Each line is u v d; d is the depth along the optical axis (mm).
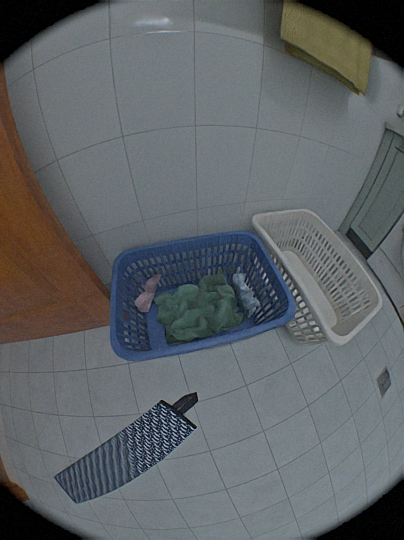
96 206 464
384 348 505
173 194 529
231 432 417
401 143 277
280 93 290
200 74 234
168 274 671
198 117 341
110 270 714
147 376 541
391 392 351
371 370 461
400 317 583
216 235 593
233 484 278
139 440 386
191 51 171
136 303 552
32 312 420
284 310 446
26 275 303
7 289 299
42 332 535
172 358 584
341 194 726
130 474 288
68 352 564
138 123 313
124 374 539
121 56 141
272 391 497
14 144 108
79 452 308
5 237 210
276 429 406
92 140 302
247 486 266
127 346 411
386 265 670
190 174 487
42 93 127
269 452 352
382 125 312
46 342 575
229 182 547
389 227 591
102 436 378
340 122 359
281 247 844
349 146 458
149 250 571
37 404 388
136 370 551
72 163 326
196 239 584
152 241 666
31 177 174
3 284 280
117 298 466
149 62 178
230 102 315
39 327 498
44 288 365
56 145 263
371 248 771
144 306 564
